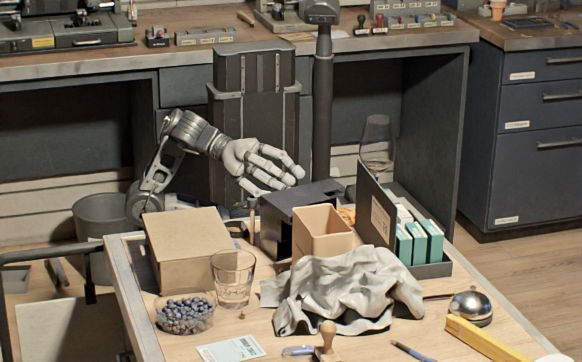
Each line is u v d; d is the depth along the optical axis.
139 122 3.508
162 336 1.736
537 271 3.666
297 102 2.714
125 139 3.729
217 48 2.627
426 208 3.921
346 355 1.689
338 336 1.744
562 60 3.525
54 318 2.166
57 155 3.669
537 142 3.677
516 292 3.521
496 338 1.740
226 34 3.184
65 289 3.503
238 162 2.198
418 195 3.981
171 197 2.419
